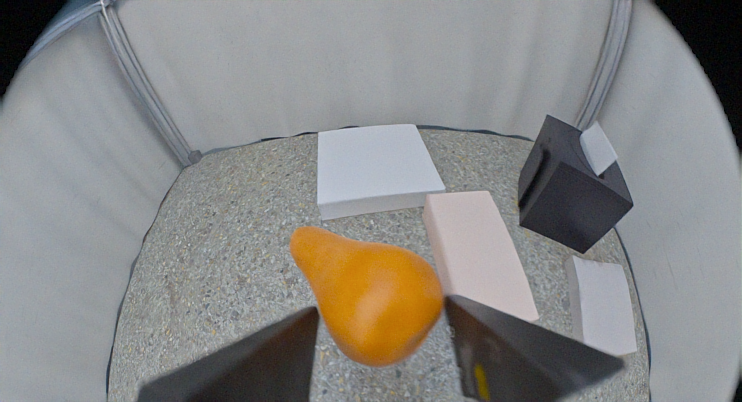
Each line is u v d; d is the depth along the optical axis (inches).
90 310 10.59
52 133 4.61
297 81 15.34
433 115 18.11
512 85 13.60
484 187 15.26
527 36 9.18
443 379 10.29
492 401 2.26
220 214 16.47
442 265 11.80
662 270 7.56
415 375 10.54
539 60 10.78
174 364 11.50
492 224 11.66
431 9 9.51
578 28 6.18
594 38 6.16
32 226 4.75
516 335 2.10
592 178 7.98
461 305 3.71
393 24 10.82
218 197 17.42
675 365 4.85
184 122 17.39
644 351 8.17
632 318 8.68
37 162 4.07
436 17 10.05
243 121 18.31
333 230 14.63
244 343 2.83
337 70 14.83
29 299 4.57
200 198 17.77
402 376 10.58
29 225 4.44
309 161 17.95
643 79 4.53
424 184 13.92
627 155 9.90
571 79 10.78
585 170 8.19
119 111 10.55
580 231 10.97
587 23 5.28
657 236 8.11
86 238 10.41
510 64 12.08
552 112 14.27
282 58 13.39
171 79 12.87
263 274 13.72
